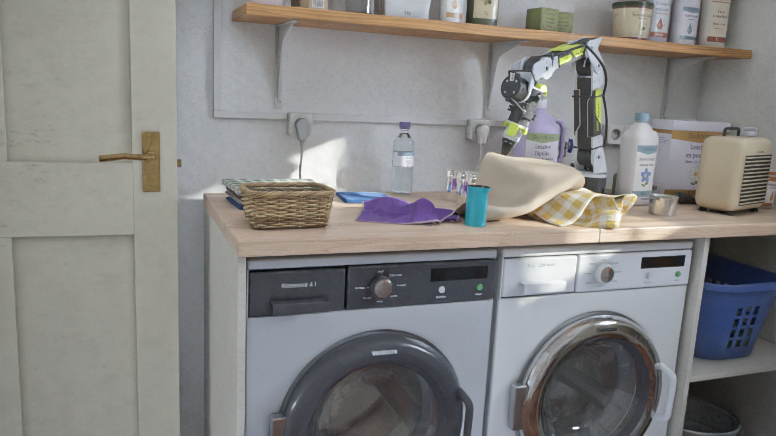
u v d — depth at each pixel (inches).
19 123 62.61
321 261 57.57
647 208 79.15
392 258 59.95
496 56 83.50
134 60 64.27
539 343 68.24
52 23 61.91
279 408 58.91
